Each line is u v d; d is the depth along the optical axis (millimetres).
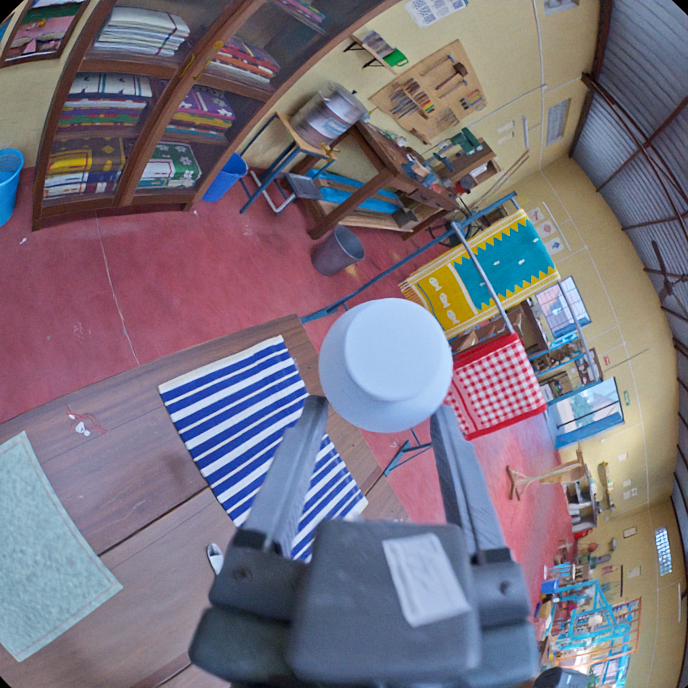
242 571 63
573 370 6164
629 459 5618
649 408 5121
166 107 765
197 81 737
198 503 411
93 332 968
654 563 3495
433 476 2266
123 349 1054
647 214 3066
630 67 979
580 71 1691
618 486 5884
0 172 517
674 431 4675
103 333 1003
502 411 1449
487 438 3368
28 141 569
